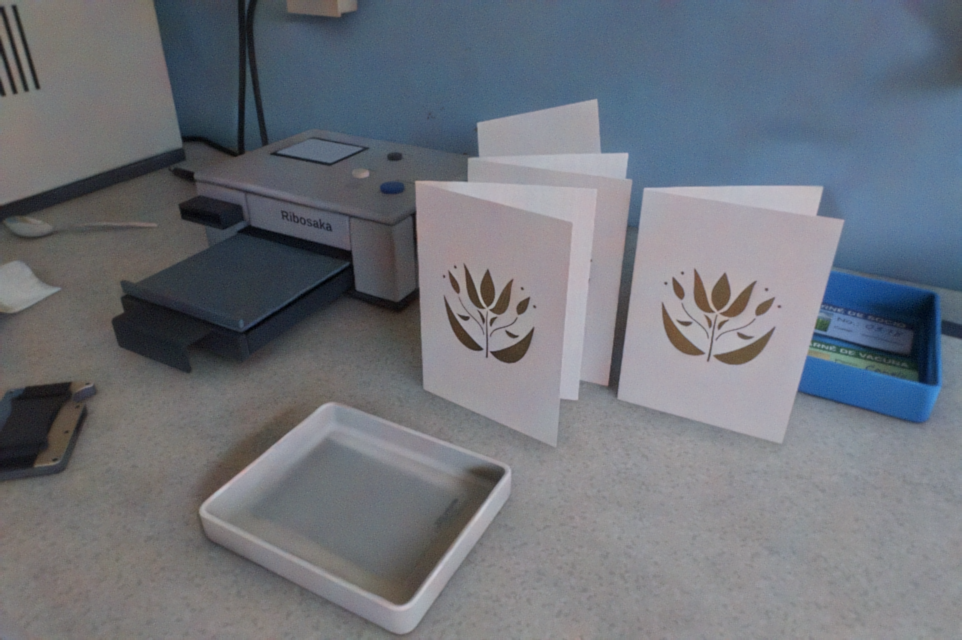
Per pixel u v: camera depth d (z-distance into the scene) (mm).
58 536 378
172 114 890
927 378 491
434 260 437
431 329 464
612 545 375
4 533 379
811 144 635
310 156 657
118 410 472
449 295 442
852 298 591
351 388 495
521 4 705
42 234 710
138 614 337
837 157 630
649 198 413
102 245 697
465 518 387
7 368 513
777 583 355
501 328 428
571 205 417
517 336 422
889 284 573
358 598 327
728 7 619
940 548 375
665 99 678
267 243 609
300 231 591
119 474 419
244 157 658
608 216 441
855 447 444
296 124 911
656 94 680
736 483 416
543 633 330
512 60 735
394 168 632
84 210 775
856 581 356
